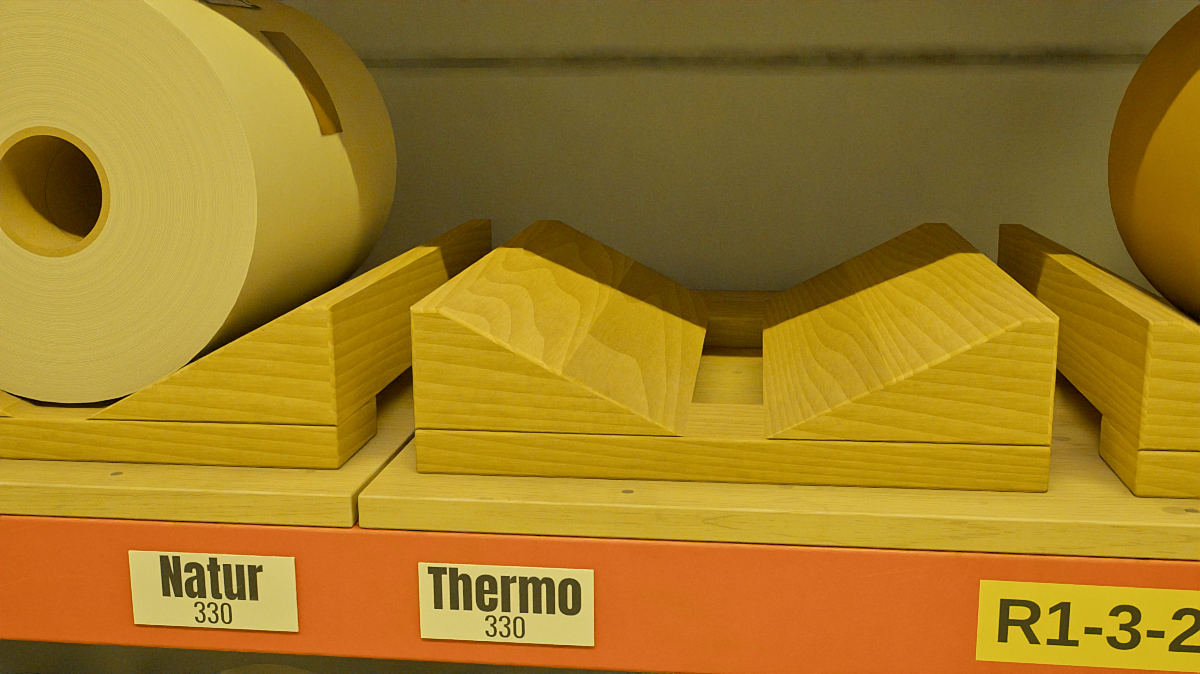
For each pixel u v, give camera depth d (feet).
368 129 3.613
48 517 2.762
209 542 2.722
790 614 2.596
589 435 2.735
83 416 2.897
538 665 2.688
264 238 2.882
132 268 2.872
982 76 4.840
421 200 5.198
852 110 4.923
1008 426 2.626
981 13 4.796
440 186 5.177
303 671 4.223
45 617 2.806
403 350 3.307
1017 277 3.827
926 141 4.912
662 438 2.717
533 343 2.811
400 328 3.276
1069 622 2.527
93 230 2.866
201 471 2.822
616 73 5.009
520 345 2.750
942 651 2.573
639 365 3.072
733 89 4.961
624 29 4.966
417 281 3.428
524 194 5.142
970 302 2.913
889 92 4.893
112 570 2.764
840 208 5.002
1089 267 3.222
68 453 2.892
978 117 4.871
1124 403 2.700
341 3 5.079
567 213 5.136
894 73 4.880
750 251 5.077
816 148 4.967
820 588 2.578
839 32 4.871
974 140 4.890
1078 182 4.874
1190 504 2.576
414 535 2.663
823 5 4.859
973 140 4.890
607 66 5.020
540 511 2.618
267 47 3.157
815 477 2.694
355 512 2.696
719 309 4.141
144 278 2.874
